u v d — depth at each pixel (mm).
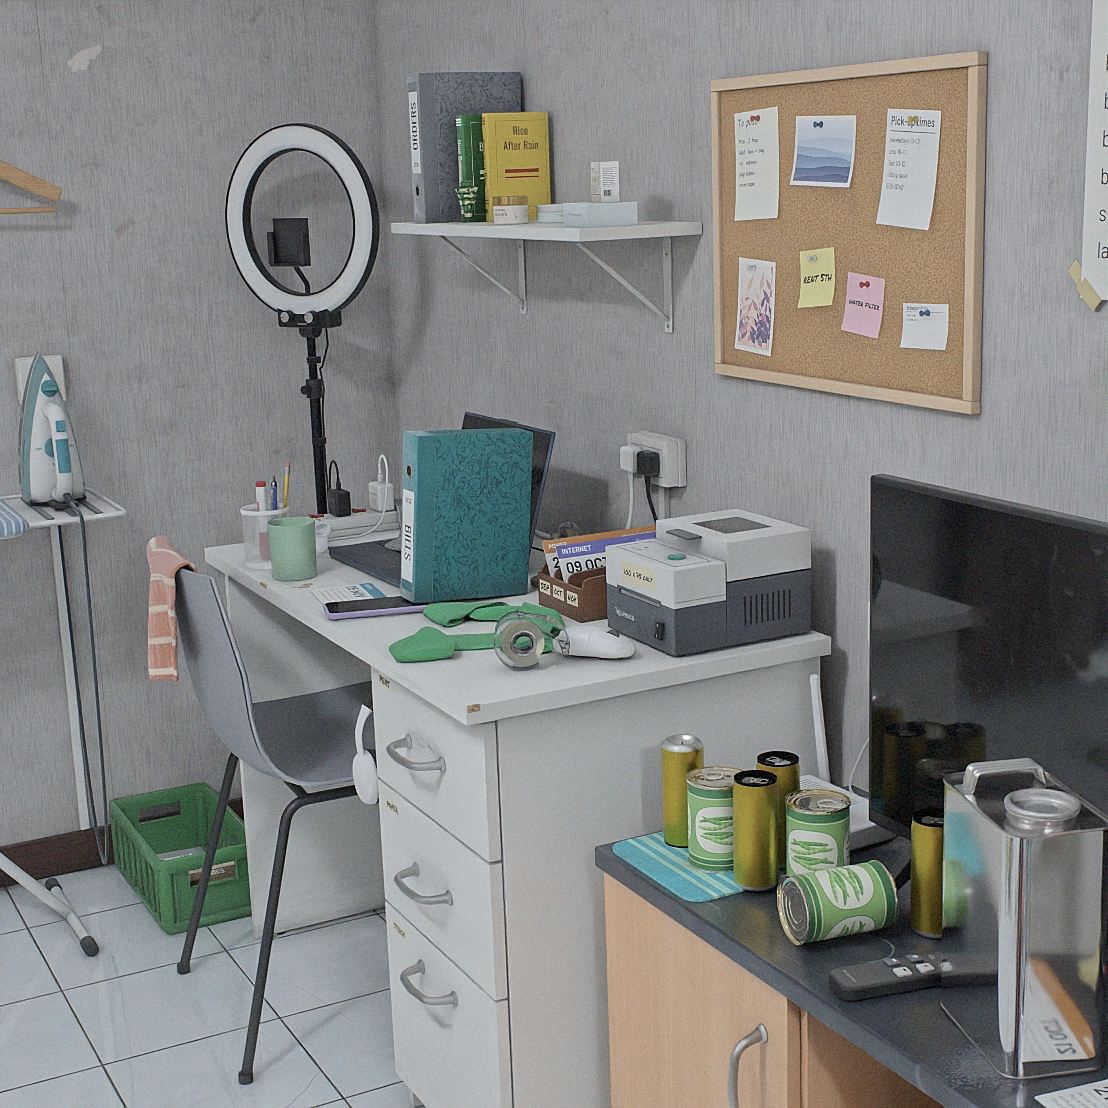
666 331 2673
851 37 2188
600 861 2159
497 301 3198
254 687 3110
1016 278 1983
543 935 2223
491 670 2243
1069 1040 1586
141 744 3584
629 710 2222
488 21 3078
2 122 3238
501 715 2121
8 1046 2845
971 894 1629
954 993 1690
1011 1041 1581
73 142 3304
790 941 1886
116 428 3441
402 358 3641
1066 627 1733
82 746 3526
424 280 3484
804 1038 1842
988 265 2021
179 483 3522
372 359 3669
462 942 2283
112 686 3533
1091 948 1569
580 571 2492
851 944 1873
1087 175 1857
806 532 2320
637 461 2691
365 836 3269
